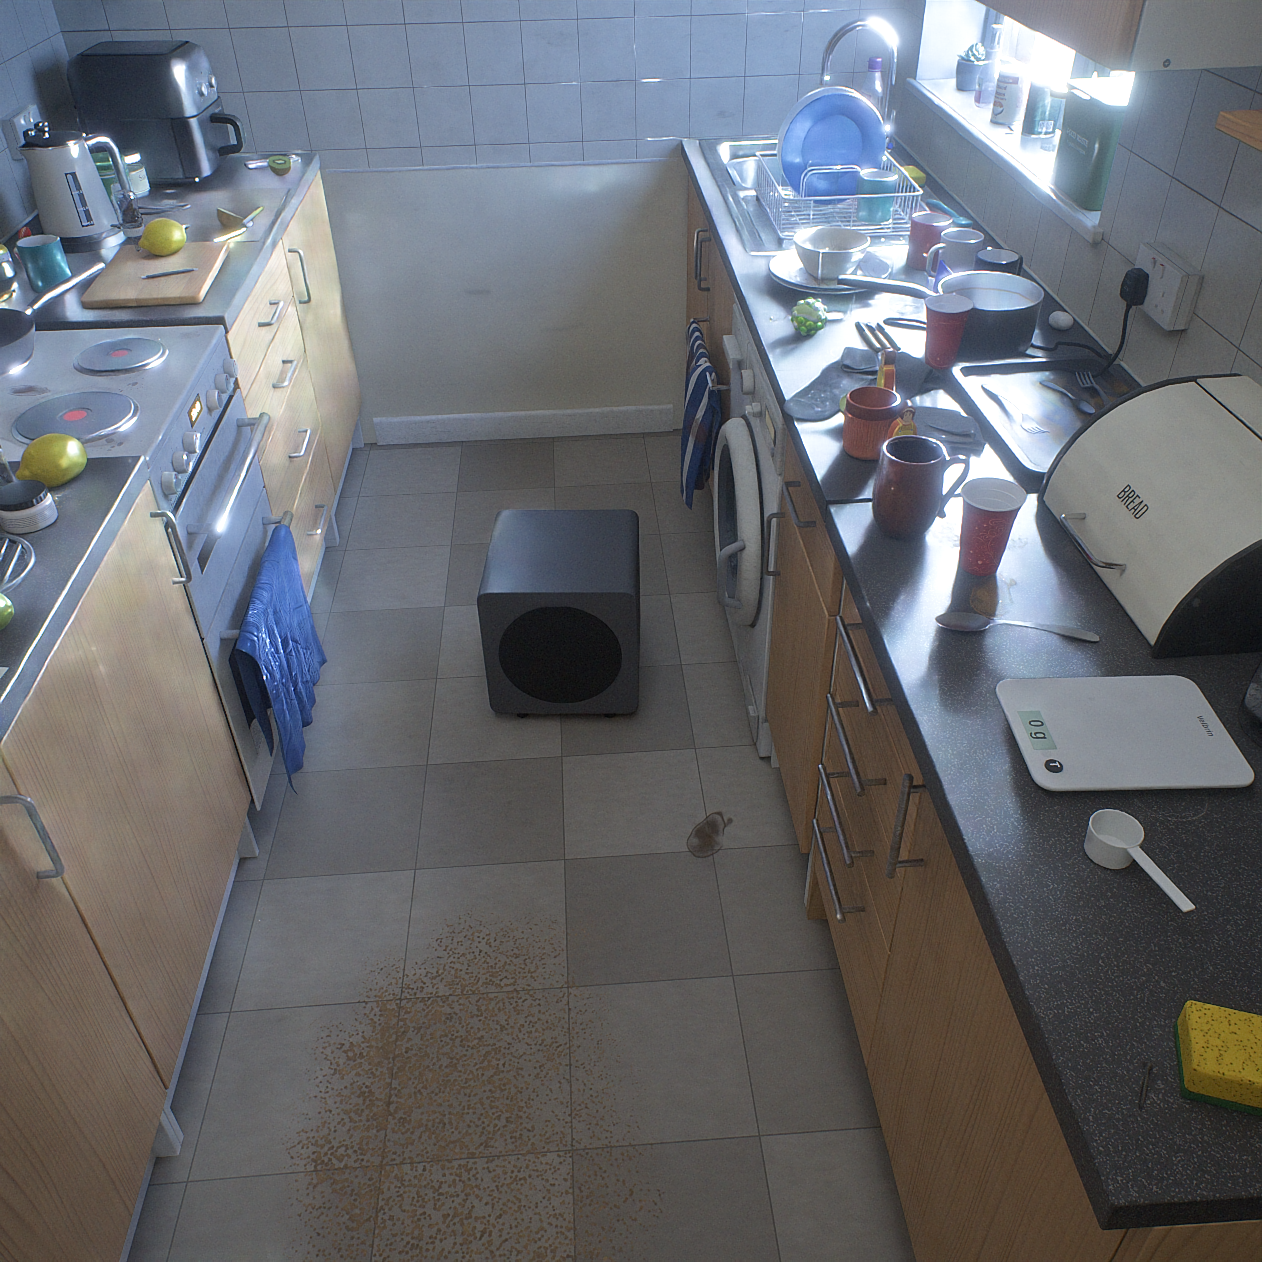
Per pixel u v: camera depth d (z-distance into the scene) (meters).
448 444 3.673
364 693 2.673
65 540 1.537
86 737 1.488
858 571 1.446
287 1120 1.825
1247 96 1.554
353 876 2.226
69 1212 1.379
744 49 3.054
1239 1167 0.826
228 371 2.169
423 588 3.018
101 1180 1.468
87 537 1.542
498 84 3.064
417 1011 1.979
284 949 2.090
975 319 1.921
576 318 3.479
